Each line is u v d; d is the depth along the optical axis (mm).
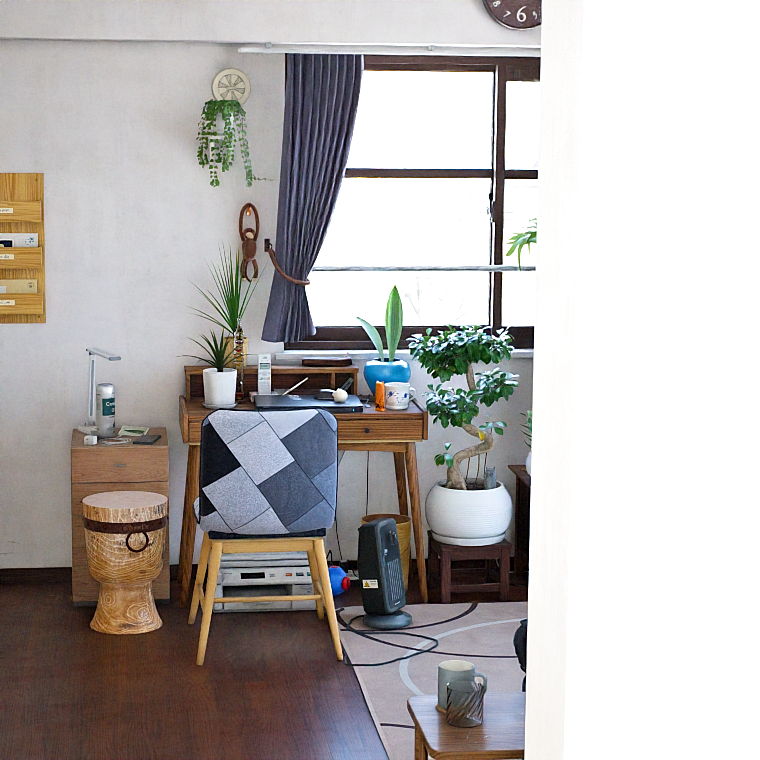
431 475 7269
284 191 6886
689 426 1192
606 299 1172
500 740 3933
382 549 6482
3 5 6582
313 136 6844
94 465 6658
